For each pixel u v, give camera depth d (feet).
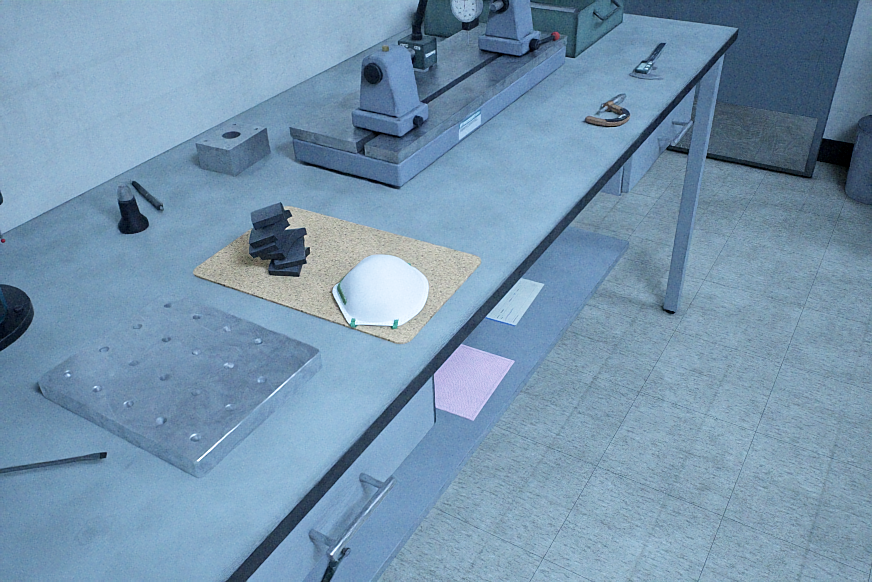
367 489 3.096
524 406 6.902
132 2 4.365
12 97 3.931
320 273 3.598
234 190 4.316
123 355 3.045
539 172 4.377
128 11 4.359
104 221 4.079
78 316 3.405
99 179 4.502
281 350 3.040
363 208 4.106
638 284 8.356
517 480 6.223
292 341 3.083
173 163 4.617
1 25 3.785
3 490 2.618
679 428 6.628
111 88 4.403
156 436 2.683
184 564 2.359
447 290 3.457
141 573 2.339
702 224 9.316
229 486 2.601
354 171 4.344
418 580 5.515
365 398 2.927
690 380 7.108
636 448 6.459
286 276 3.587
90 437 2.806
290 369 2.947
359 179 4.376
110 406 2.812
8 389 3.030
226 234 3.933
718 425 6.642
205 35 4.870
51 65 4.060
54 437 2.812
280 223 3.509
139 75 4.538
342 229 3.914
